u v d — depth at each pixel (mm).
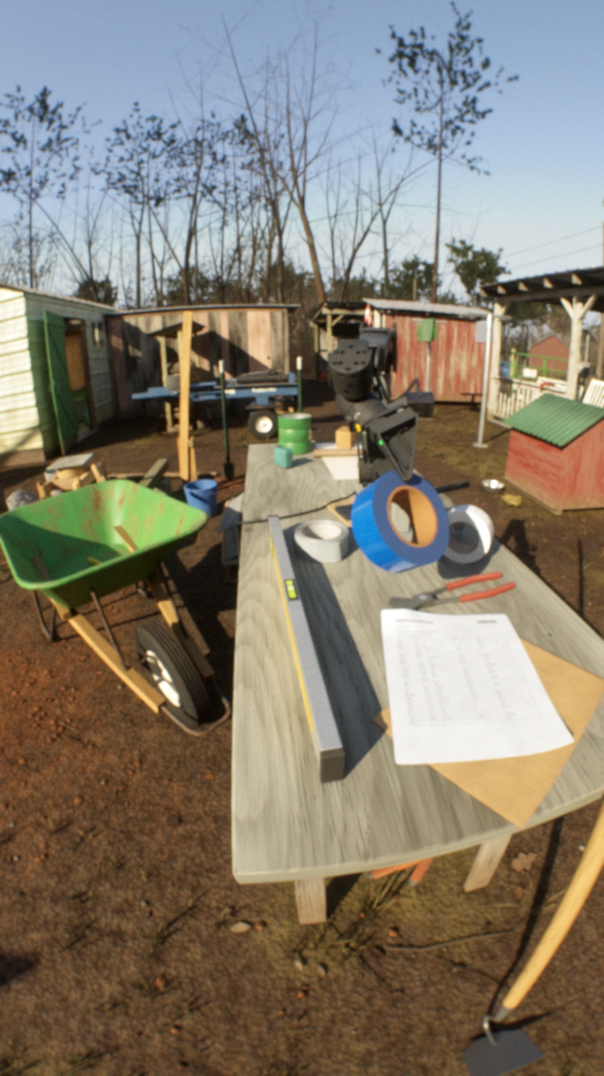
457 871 793
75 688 1399
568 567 2196
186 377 2984
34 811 890
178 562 2347
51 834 835
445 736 422
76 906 657
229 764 1148
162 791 1036
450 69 9687
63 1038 320
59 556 1606
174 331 6012
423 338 5780
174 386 5278
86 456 3174
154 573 1543
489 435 5696
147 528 1621
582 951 503
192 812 980
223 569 2096
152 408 7551
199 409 6066
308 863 295
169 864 821
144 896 724
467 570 771
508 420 3375
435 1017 442
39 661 1508
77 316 5528
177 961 575
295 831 327
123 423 7219
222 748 1205
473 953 577
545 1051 296
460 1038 382
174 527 1483
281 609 670
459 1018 429
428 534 538
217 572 2244
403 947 621
